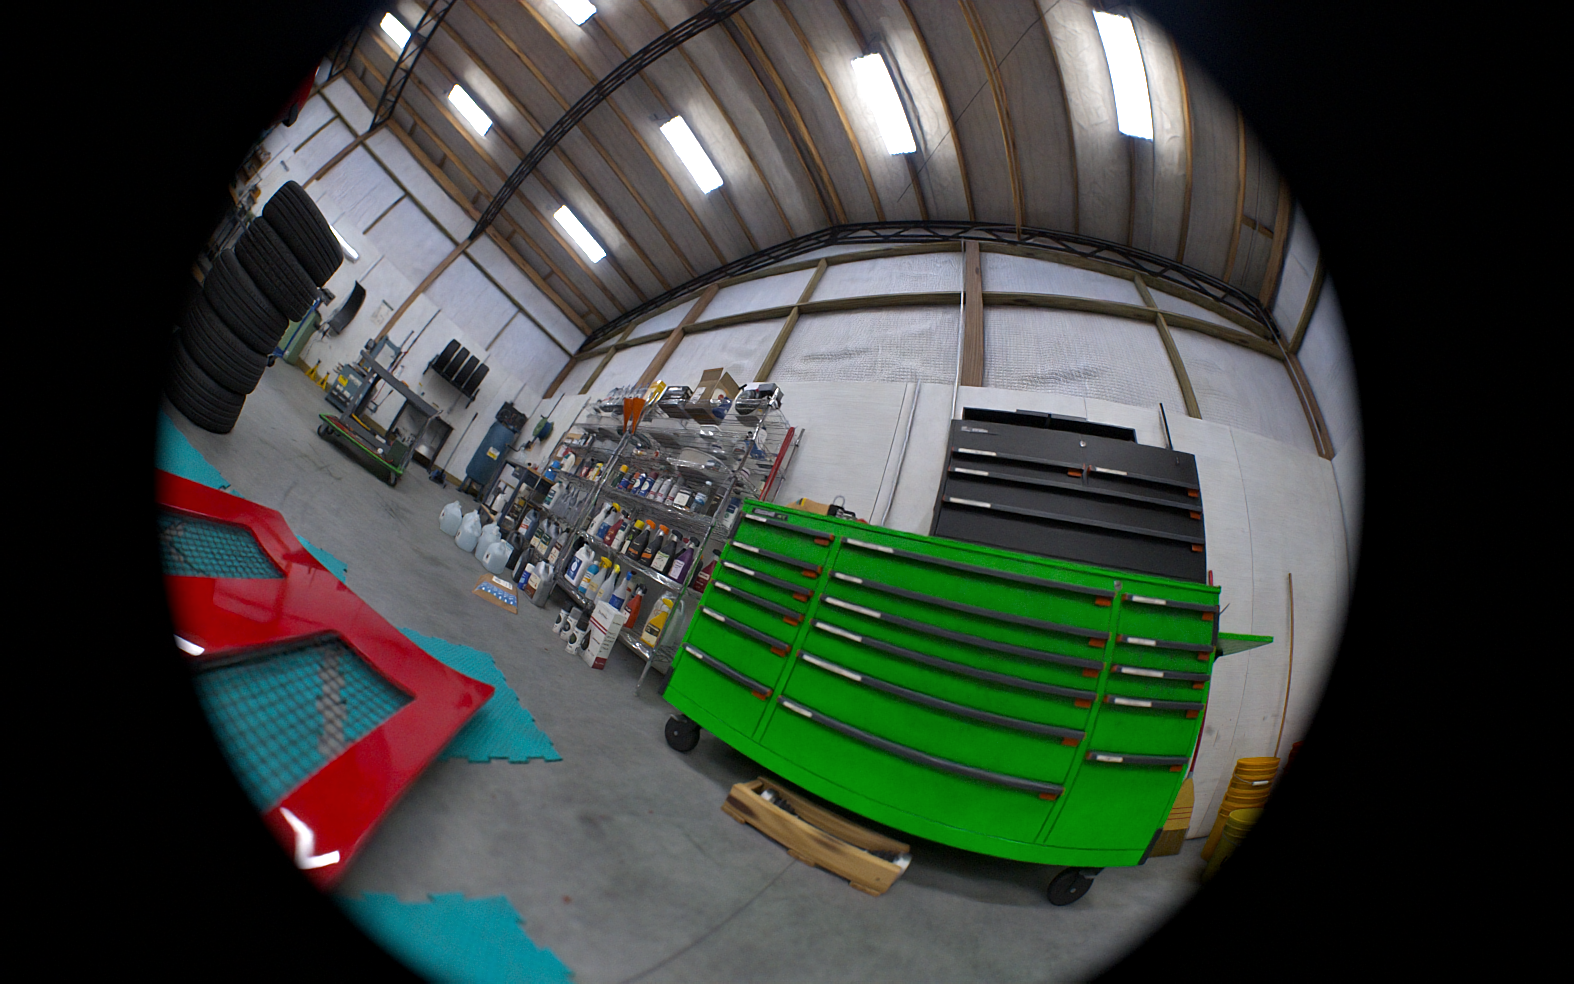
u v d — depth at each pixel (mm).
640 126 3088
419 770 253
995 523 989
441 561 1512
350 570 688
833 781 754
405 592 916
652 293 5823
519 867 255
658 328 5178
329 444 1408
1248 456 672
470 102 1983
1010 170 1906
